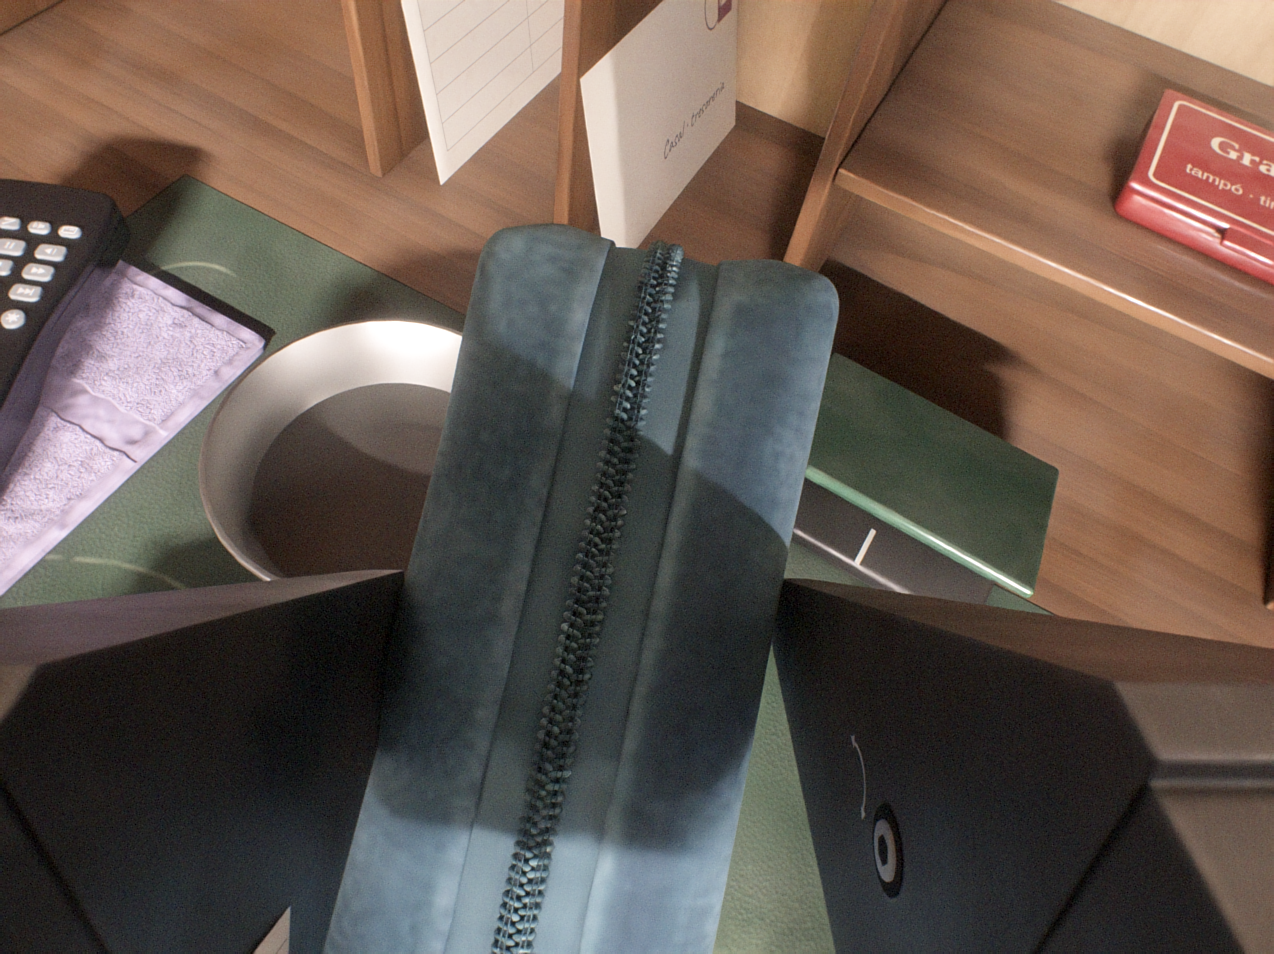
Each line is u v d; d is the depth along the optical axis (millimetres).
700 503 120
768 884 309
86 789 50
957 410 435
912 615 83
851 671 97
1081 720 51
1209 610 390
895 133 351
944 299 475
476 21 450
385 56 429
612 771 117
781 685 132
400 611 125
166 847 60
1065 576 391
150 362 390
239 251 435
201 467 330
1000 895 61
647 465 122
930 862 73
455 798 116
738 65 529
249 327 411
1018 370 454
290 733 85
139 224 437
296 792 87
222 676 69
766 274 130
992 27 403
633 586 120
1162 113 352
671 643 118
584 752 117
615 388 122
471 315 128
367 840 117
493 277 127
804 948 299
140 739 56
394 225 457
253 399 360
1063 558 396
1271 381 471
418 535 127
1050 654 59
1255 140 350
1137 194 329
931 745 74
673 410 123
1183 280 324
